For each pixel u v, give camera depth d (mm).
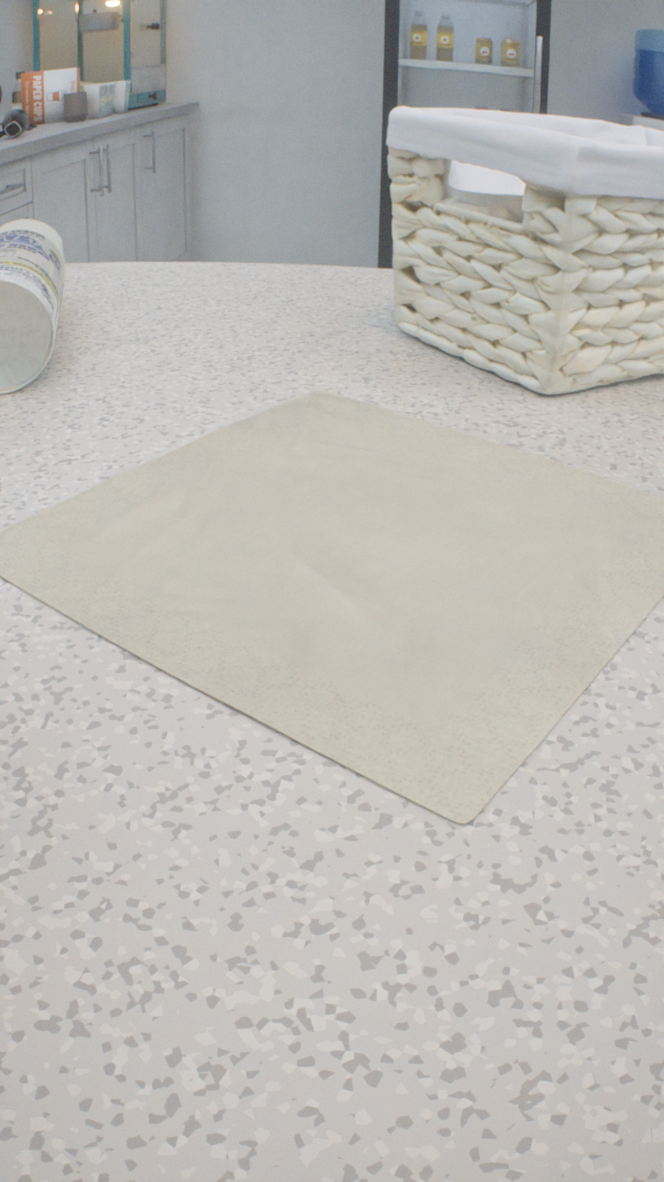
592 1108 163
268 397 475
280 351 540
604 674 285
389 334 572
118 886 213
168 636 297
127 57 3048
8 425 447
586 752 255
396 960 197
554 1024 181
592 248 438
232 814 235
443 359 533
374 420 448
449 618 308
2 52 3000
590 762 251
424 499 379
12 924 202
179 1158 155
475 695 274
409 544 348
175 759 251
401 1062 175
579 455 424
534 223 438
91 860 220
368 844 227
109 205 2956
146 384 492
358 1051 177
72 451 419
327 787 243
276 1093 168
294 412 455
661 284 485
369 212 3934
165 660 287
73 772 246
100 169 2704
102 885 213
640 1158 151
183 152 3701
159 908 208
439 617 308
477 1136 159
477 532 357
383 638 298
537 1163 153
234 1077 171
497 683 279
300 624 304
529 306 467
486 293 491
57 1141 155
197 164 3902
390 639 297
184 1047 177
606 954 197
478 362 515
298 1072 173
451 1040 179
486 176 536
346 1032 181
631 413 473
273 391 483
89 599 314
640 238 448
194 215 4040
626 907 208
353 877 218
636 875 216
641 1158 151
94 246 2865
